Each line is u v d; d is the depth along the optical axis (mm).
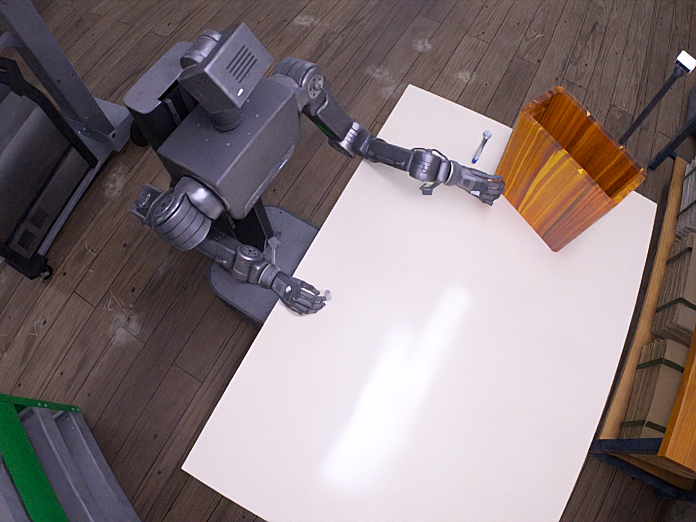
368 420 1063
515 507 983
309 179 2178
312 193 2151
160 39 2544
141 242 2072
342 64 2435
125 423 1785
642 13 2691
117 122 2169
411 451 1036
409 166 1111
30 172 1684
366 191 1273
